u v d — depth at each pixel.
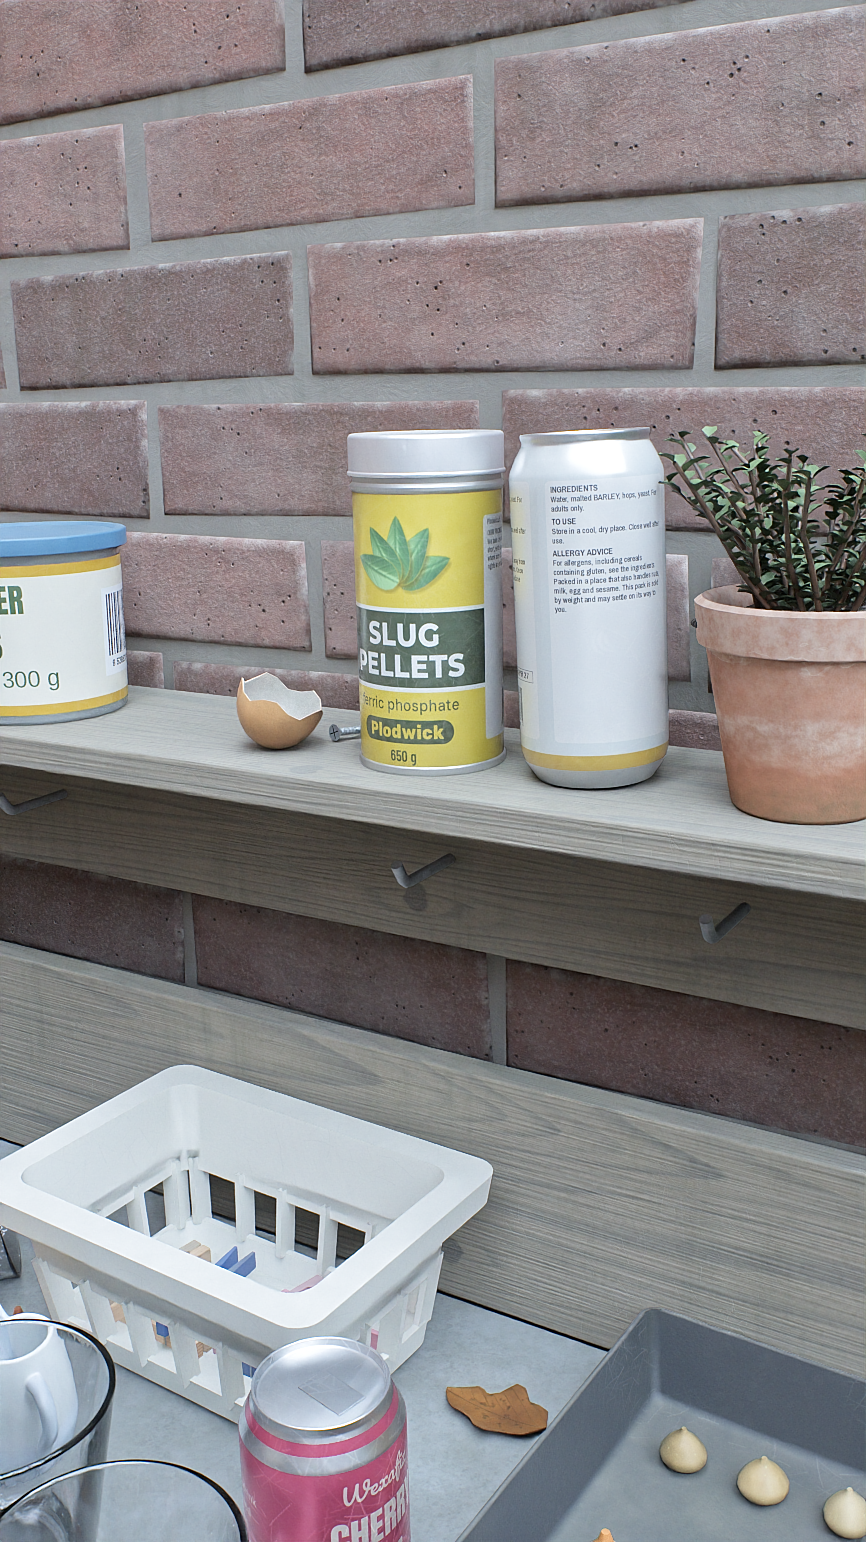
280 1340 0.618
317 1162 0.784
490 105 0.677
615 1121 0.710
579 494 0.578
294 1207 0.807
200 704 0.811
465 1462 0.671
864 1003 0.648
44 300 0.847
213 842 0.834
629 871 0.695
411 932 0.774
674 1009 0.739
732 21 0.611
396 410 0.741
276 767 0.670
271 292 0.764
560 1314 0.757
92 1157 0.782
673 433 0.666
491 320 0.699
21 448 0.885
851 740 0.545
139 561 0.856
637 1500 0.642
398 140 0.704
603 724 0.601
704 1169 0.689
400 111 0.700
